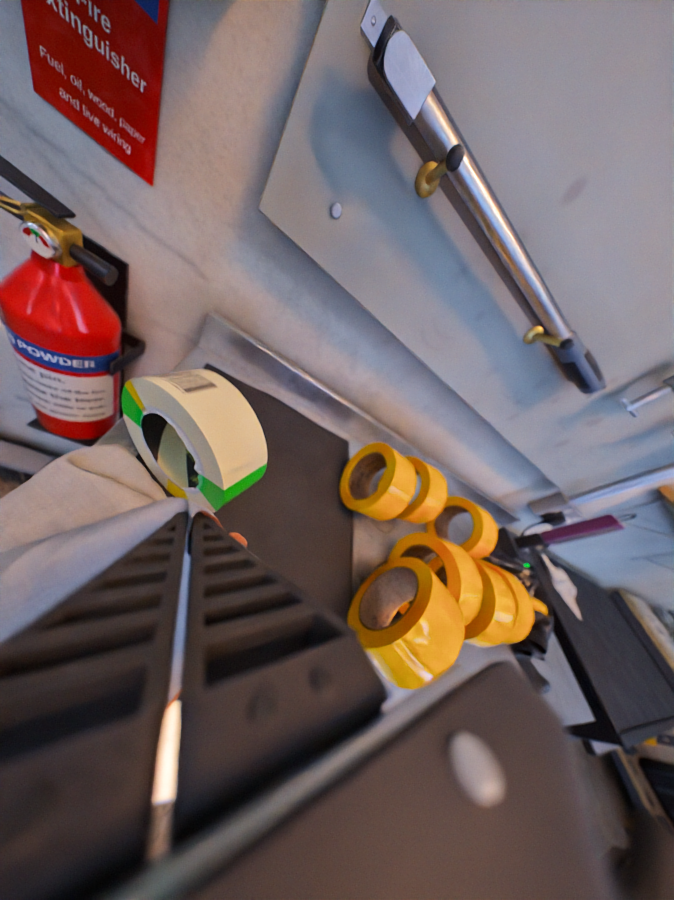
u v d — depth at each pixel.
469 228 0.250
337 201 0.240
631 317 0.304
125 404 0.192
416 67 0.167
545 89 0.188
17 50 0.204
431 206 0.239
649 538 0.855
